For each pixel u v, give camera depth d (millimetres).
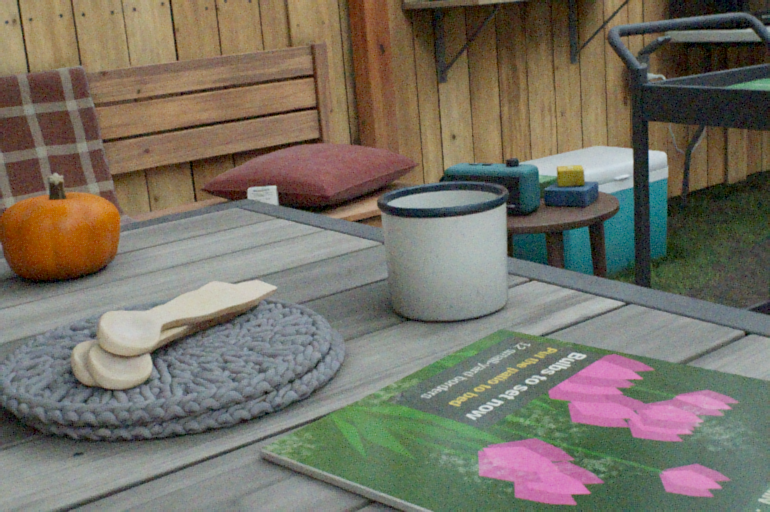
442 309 651
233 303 608
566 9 3601
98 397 518
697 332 597
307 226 974
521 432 472
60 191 857
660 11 3916
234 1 2805
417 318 660
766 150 4517
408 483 432
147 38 2669
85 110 2504
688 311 635
